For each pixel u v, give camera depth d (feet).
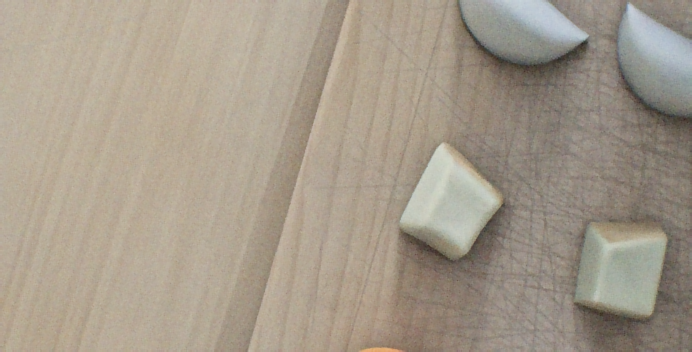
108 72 1.506
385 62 1.434
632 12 1.410
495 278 1.434
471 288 1.434
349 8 1.437
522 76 1.434
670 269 1.434
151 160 1.506
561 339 1.434
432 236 1.366
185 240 1.506
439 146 1.420
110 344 1.506
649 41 1.373
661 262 1.359
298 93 1.506
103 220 1.506
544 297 1.434
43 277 1.506
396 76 1.434
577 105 1.434
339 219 1.434
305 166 1.435
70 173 1.506
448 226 1.350
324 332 1.434
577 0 1.434
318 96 1.506
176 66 1.506
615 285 1.361
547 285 1.434
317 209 1.434
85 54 1.506
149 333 1.506
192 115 1.506
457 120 1.434
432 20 1.434
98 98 1.506
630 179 1.434
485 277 1.434
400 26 1.434
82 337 1.506
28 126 1.506
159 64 1.506
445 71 1.434
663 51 1.365
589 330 1.434
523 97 1.434
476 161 1.434
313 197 1.434
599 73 1.434
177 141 1.506
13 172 1.506
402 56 1.434
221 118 1.506
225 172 1.506
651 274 1.359
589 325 1.434
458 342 1.434
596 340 1.434
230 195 1.506
